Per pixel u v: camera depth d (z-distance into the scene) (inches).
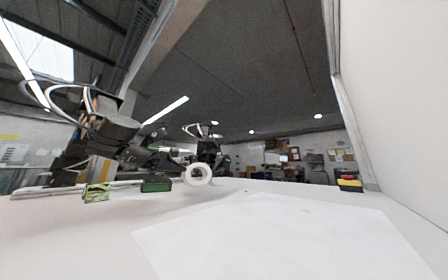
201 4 30.93
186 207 11.74
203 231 7.46
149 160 11.79
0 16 61.88
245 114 161.54
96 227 7.86
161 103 134.54
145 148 11.79
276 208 11.63
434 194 7.87
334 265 4.97
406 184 11.10
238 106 139.96
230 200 14.23
